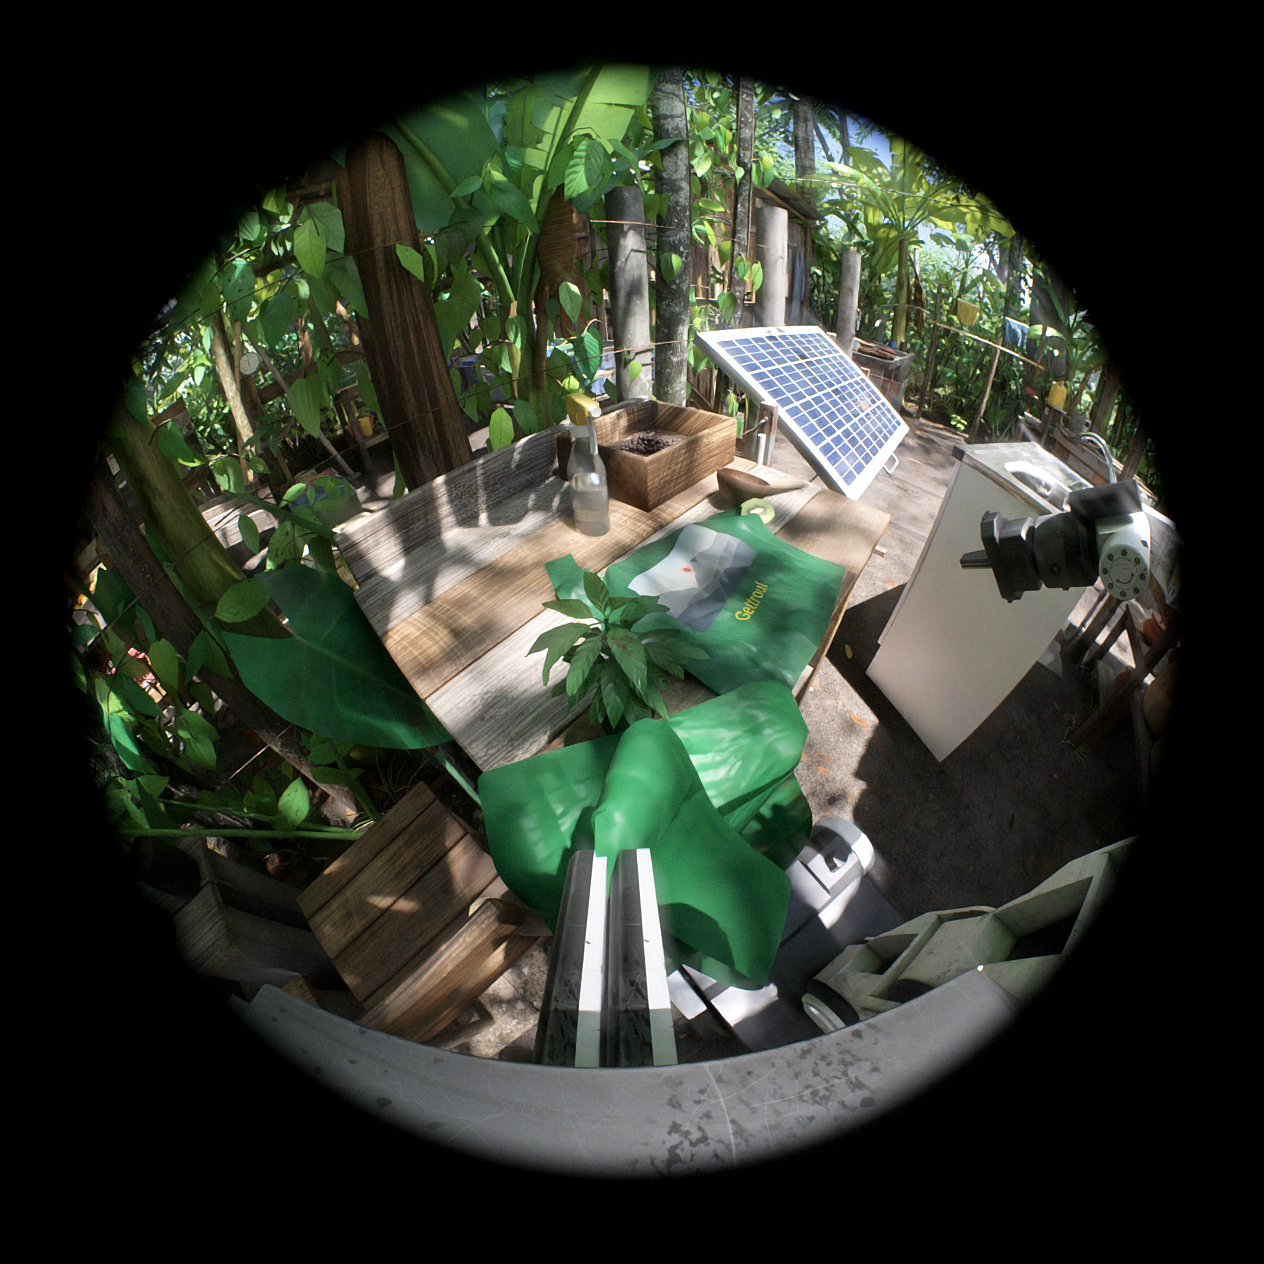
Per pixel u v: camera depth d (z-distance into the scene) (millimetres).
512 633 523
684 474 725
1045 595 620
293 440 3583
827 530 644
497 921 274
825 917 691
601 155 394
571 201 602
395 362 637
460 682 463
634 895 69
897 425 1309
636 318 1002
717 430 737
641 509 705
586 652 264
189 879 341
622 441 859
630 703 306
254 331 519
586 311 1070
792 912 698
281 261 1724
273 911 568
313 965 537
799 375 1051
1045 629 636
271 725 729
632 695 310
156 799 399
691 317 1535
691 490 752
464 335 4619
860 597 1631
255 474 1330
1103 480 1470
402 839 633
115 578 415
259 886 558
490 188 487
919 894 792
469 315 818
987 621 811
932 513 2137
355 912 520
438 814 673
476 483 703
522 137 514
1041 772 931
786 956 644
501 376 1230
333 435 3834
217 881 431
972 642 874
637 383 1142
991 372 2655
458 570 619
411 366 657
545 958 794
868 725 1202
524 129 489
